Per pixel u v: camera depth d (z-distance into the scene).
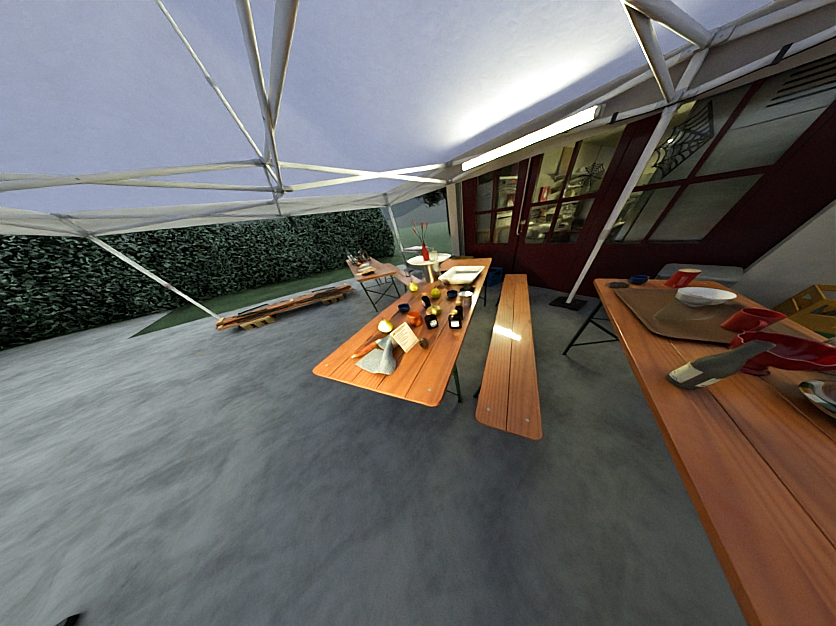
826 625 0.208
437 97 1.253
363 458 0.977
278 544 0.741
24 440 1.423
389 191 3.332
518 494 0.772
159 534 0.819
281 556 0.711
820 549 0.248
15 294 3.295
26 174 0.916
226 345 2.386
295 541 0.742
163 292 4.275
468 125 1.518
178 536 0.804
